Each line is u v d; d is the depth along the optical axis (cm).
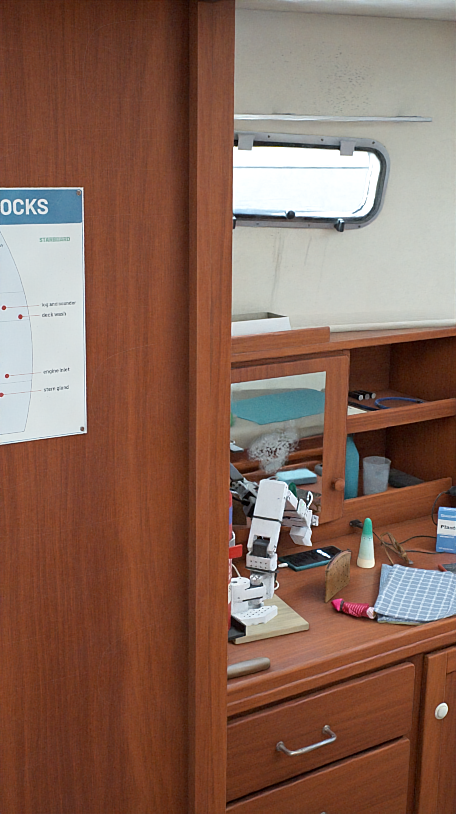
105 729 139.0
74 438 126.9
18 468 123.7
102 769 140.2
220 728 147.6
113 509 132.1
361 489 261.2
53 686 133.1
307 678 179.0
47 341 122.0
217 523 139.2
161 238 127.2
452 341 254.1
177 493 136.9
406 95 219.7
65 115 117.2
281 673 175.8
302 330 222.3
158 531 136.6
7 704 130.1
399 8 196.6
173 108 124.2
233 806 175.6
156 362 130.7
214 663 144.3
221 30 123.4
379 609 200.7
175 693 144.1
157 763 145.1
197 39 121.8
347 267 232.8
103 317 125.4
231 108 126.4
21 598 127.8
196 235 127.7
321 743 178.4
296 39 206.7
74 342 123.9
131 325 127.7
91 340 125.2
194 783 147.3
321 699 181.0
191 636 142.3
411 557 231.6
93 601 133.5
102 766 140.1
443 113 224.3
